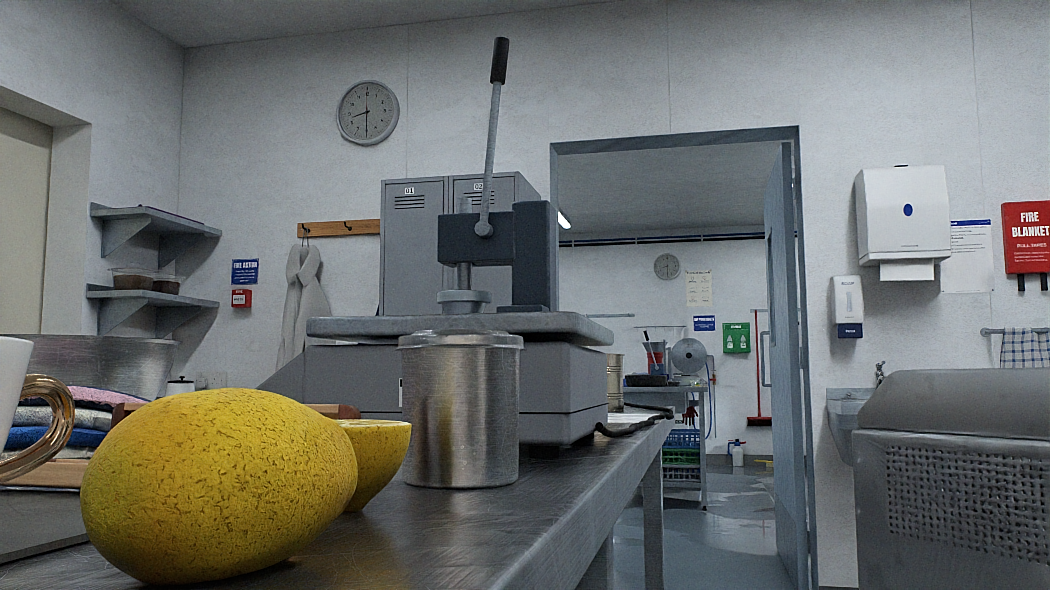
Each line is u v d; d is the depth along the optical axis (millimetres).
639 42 3589
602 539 464
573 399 597
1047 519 965
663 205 7915
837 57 3389
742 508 5825
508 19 3741
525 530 311
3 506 353
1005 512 1013
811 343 3294
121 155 3652
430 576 239
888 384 1198
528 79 3689
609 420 1113
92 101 3486
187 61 4114
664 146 3690
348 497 271
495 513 351
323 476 248
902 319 3226
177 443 220
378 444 340
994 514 1026
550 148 3635
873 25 3369
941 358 3179
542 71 3677
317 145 3897
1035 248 3107
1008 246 3129
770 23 3467
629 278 9206
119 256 3622
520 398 588
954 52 3286
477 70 3750
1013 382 1025
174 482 215
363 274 3773
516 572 254
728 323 8898
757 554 4300
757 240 8929
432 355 437
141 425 223
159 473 214
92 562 259
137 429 222
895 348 3221
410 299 3223
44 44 3236
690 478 5848
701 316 8978
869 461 1207
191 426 225
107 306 3483
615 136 3569
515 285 1573
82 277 3406
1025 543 988
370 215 3796
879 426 1210
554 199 3701
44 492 397
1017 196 3178
